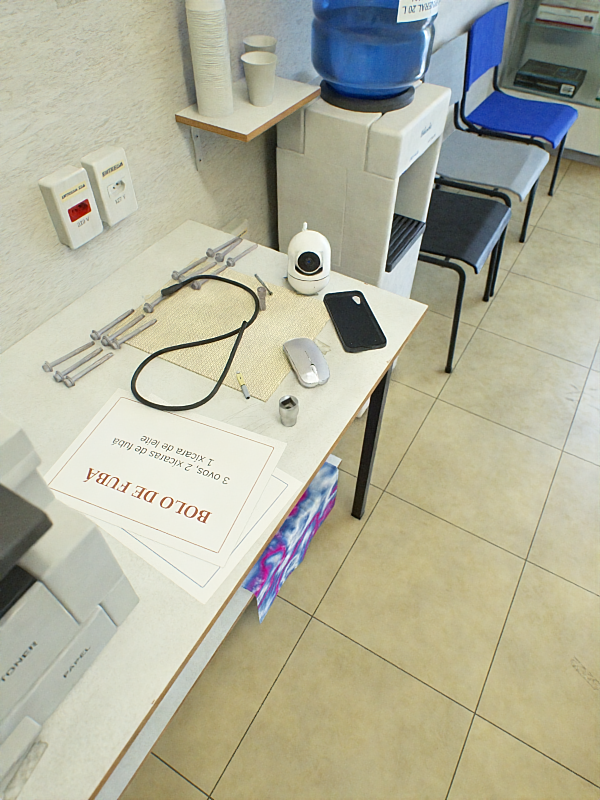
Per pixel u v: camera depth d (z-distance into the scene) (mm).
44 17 765
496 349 2124
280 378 893
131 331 959
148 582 668
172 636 627
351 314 1004
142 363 902
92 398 861
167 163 1089
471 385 1994
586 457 1793
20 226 861
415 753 1237
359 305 1023
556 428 1871
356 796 1182
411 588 1489
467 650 1386
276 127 1282
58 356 920
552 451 1806
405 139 1164
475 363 2070
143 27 913
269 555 1263
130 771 988
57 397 860
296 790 1187
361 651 1379
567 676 1351
